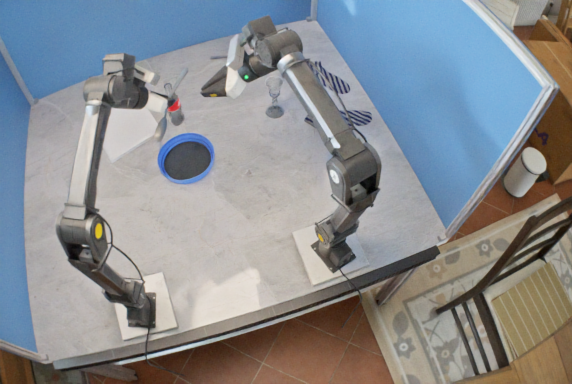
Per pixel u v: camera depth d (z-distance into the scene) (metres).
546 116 2.068
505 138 0.771
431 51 0.934
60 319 0.977
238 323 1.007
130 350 0.954
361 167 0.712
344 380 1.625
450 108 0.943
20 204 1.132
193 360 1.659
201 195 1.191
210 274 1.070
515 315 1.276
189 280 1.060
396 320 1.755
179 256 1.094
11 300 0.880
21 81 1.268
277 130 1.313
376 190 0.769
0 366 1.181
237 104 1.369
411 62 1.046
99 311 1.000
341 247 1.013
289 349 1.699
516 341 1.224
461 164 0.972
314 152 1.272
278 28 1.588
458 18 0.779
